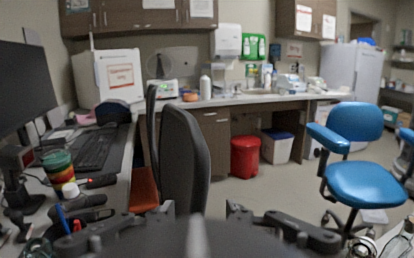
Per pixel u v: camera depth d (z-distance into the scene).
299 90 2.251
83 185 0.573
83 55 1.432
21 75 0.615
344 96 2.259
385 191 0.878
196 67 2.300
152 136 0.935
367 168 1.083
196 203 0.257
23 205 0.435
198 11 1.728
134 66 1.708
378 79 2.366
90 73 1.452
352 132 1.118
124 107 1.149
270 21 2.374
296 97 2.023
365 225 1.210
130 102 1.749
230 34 2.064
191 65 2.274
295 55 2.656
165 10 1.638
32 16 0.963
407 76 3.183
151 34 1.991
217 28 1.852
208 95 1.791
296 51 2.639
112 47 1.933
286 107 2.150
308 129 1.066
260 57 2.481
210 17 1.782
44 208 0.459
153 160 0.968
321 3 2.075
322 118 2.321
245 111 2.005
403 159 1.817
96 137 0.911
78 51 1.827
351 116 1.093
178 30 1.872
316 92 2.193
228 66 2.308
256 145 2.056
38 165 0.668
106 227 0.100
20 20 0.840
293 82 2.280
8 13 0.725
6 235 0.340
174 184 0.553
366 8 2.773
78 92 1.642
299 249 0.090
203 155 0.262
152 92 0.893
